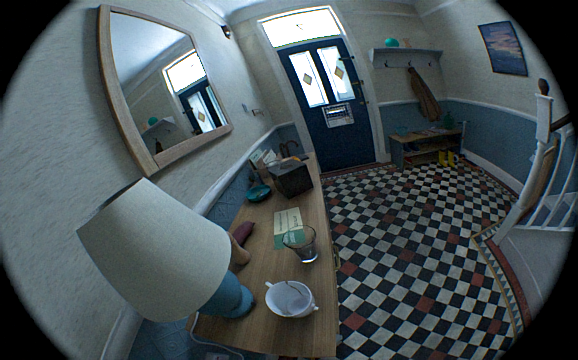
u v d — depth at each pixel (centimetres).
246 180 95.4
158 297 11.6
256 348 19.0
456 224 86.7
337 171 241.6
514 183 60.1
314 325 22.6
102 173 23.0
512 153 58.5
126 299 10.4
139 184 16.0
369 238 118.3
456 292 44.5
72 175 15.3
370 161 227.9
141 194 15.4
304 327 22.6
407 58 126.1
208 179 63.0
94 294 11.1
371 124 197.0
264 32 138.3
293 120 200.5
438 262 71.1
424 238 94.1
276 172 67.8
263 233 55.1
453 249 71.7
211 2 69.5
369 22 106.8
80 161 17.4
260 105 167.4
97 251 9.2
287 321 24.9
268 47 147.0
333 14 110.7
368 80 157.7
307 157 105.5
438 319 36.8
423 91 131.8
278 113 198.9
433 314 41.9
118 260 10.3
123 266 10.5
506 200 63.5
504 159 73.3
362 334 52.2
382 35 115.4
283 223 56.8
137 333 13.2
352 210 155.8
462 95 109.4
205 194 57.9
